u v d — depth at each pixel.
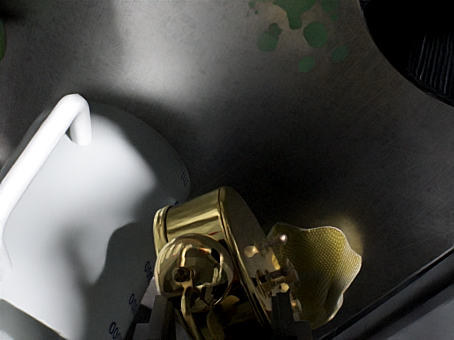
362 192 0.398
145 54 0.377
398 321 0.543
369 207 0.405
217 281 0.271
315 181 0.405
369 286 0.462
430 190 0.379
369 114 0.355
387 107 0.347
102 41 0.380
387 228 0.413
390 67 0.329
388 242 0.422
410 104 0.341
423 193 0.382
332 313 0.470
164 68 0.380
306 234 0.434
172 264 0.274
